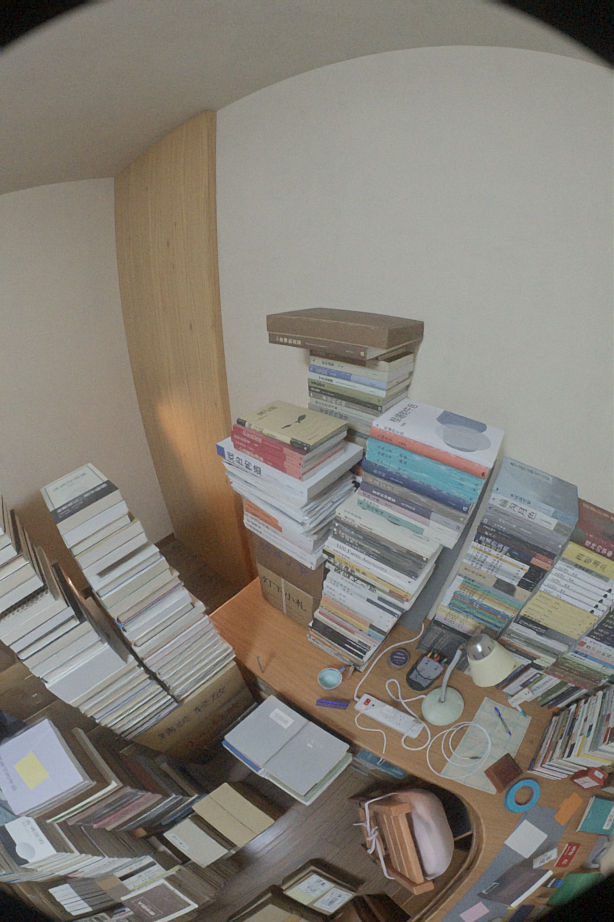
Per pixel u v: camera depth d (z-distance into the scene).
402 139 0.452
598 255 0.344
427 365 0.752
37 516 1.559
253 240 0.883
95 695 0.530
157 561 0.650
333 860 0.651
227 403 1.340
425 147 0.437
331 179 0.624
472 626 0.807
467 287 0.589
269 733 0.718
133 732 0.631
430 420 0.555
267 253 0.879
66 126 0.423
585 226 0.328
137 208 1.078
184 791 0.708
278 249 0.848
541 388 0.580
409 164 0.489
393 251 0.652
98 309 1.444
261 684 1.195
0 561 0.392
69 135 0.490
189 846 0.514
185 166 0.802
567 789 0.380
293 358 1.023
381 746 0.727
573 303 0.441
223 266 1.015
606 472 0.528
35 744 0.344
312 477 0.685
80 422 1.628
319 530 0.785
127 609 0.595
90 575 0.537
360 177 0.579
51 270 1.127
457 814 0.589
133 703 0.617
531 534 0.589
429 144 0.426
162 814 0.578
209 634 0.793
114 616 0.582
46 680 0.439
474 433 0.517
